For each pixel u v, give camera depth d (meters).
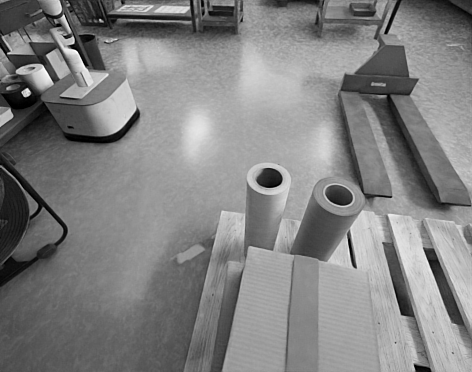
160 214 1.298
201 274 1.082
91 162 1.575
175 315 0.975
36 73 1.750
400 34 3.008
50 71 1.930
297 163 1.536
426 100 1.998
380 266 0.946
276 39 2.967
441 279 1.028
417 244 1.004
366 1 4.047
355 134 1.583
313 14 3.618
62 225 1.147
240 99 2.058
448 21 3.303
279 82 2.244
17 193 1.024
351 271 0.473
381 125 1.784
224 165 1.536
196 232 1.222
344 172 1.478
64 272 1.098
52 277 1.084
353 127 1.633
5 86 1.690
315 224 0.710
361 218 1.091
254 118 1.870
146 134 1.760
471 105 1.938
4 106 1.743
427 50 2.670
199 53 2.722
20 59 1.882
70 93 1.549
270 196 0.620
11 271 1.067
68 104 1.487
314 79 2.271
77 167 1.546
